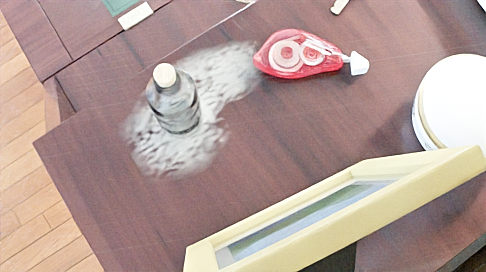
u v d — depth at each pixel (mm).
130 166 505
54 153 510
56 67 864
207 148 507
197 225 489
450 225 483
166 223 490
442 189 285
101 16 887
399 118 511
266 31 537
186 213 492
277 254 276
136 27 879
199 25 877
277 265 276
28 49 875
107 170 504
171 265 480
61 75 861
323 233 279
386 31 535
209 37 537
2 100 1669
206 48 534
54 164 507
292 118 513
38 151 510
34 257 1537
